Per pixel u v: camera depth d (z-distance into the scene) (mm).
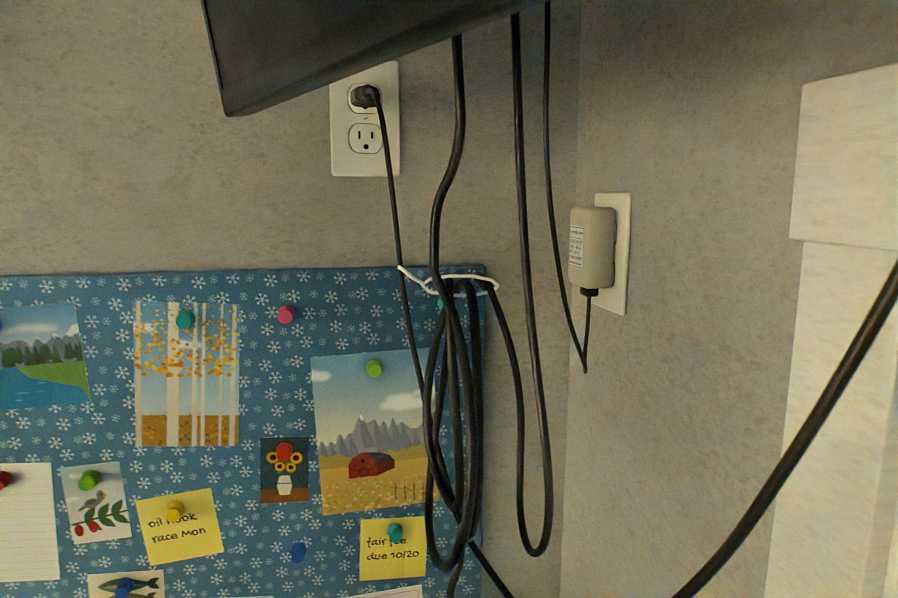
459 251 645
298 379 619
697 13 431
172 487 612
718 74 411
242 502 630
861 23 297
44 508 590
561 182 654
